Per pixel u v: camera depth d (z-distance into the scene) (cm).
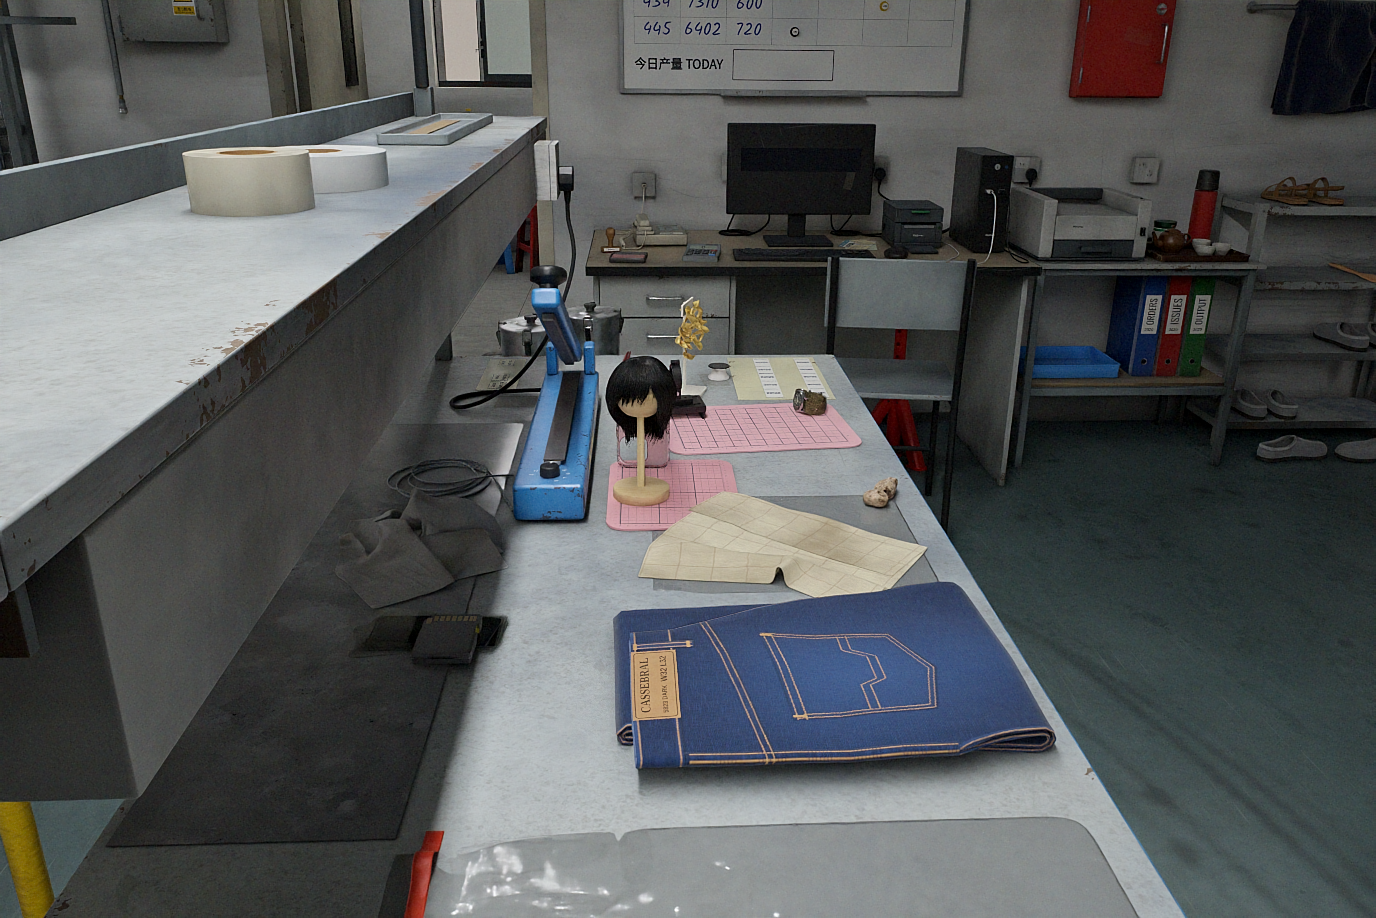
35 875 98.9
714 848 82.1
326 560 126.9
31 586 33.4
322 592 119.5
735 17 367.8
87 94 367.1
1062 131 388.3
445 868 79.9
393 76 719.8
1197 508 346.9
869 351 407.3
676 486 148.8
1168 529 331.4
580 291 399.6
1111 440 406.8
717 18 367.6
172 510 39.1
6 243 68.2
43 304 52.6
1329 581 299.8
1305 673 255.2
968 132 386.7
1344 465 384.6
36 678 34.6
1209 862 195.3
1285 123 391.4
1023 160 387.8
